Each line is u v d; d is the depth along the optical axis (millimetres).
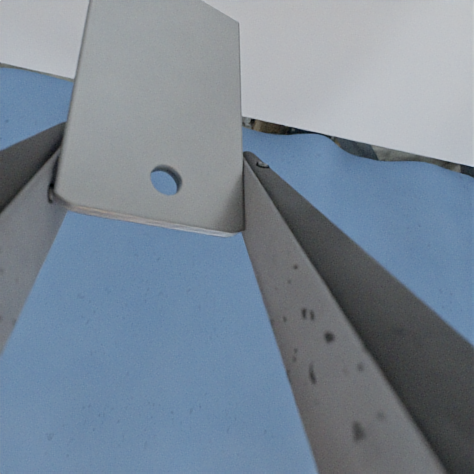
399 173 547
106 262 399
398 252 497
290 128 1449
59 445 327
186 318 386
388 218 518
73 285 375
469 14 310
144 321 380
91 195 55
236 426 370
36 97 426
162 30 75
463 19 315
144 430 339
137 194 60
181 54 76
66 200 53
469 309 482
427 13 313
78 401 344
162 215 62
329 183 485
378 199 530
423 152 525
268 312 56
